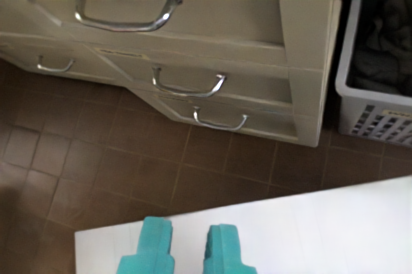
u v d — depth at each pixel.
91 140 1.273
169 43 0.501
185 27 0.456
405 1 0.855
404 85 0.889
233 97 0.692
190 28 0.455
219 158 1.124
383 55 0.883
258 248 0.371
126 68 0.703
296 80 0.518
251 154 1.098
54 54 1.013
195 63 0.554
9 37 0.953
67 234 1.209
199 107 0.839
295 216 0.368
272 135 0.958
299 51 0.425
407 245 0.333
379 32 0.875
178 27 0.461
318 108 0.623
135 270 0.100
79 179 1.248
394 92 0.857
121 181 1.201
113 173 1.217
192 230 0.395
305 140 0.911
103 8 0.461
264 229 0.374
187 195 1.124
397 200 0.345
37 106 1.381
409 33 0.819
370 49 0.897
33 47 0.994
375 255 0.339
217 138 1.142
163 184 1.156
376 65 0.885
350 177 1.003
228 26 0.424
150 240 0.114
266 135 0.974
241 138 1.120
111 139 1.252
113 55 0.618
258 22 0.397
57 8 0.496
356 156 1.013
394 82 0.878
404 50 0.825
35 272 1.208
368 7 0.988
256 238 0.374
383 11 0.954
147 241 0.114
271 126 0.885
